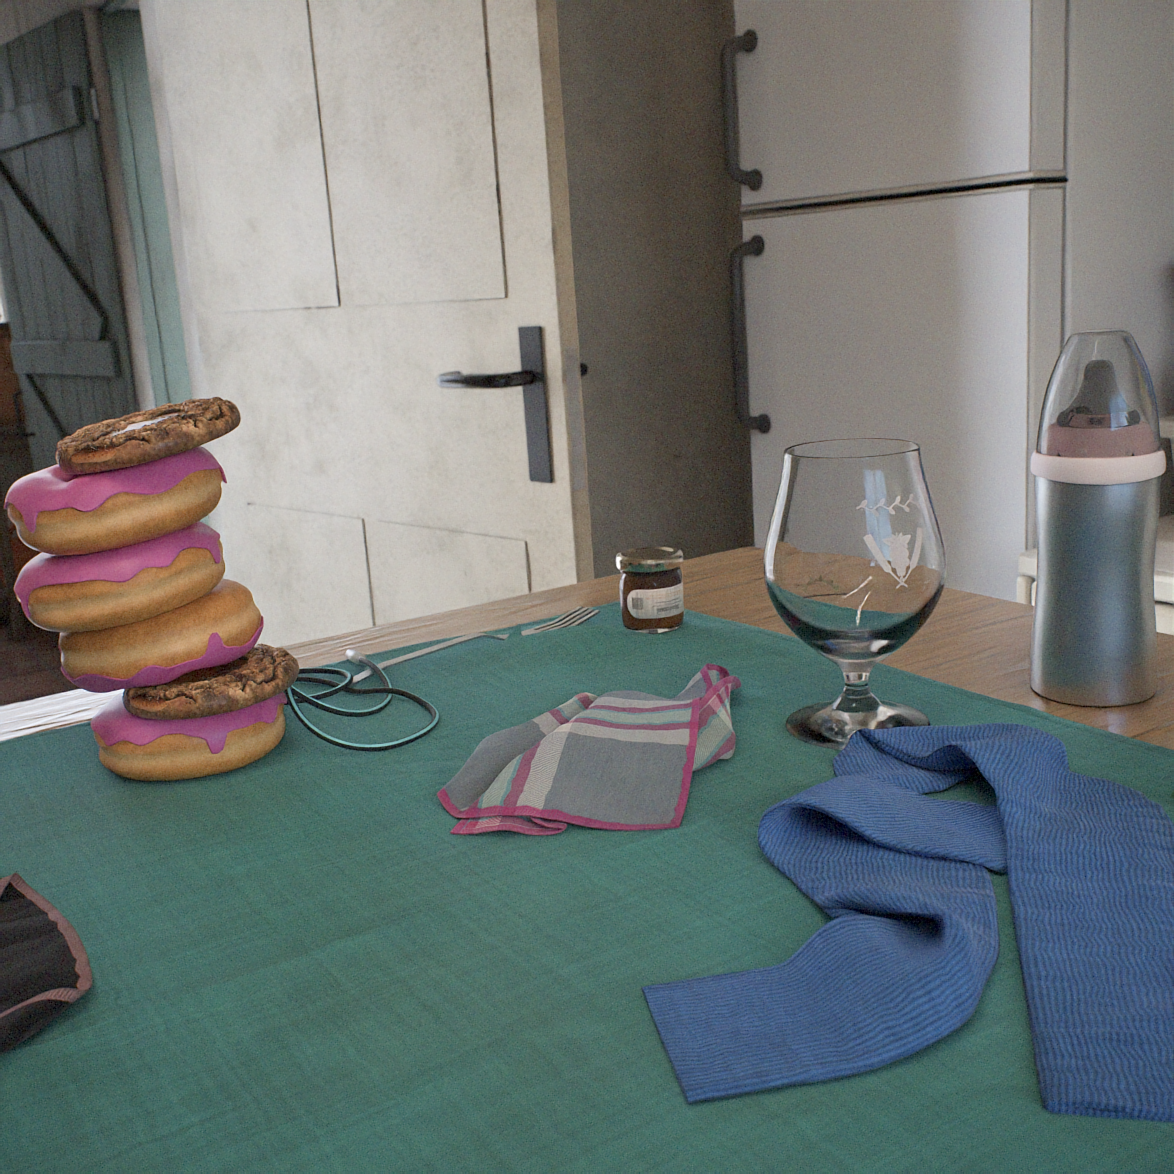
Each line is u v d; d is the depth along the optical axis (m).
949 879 0.513
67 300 4.214
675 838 0.573
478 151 1.832
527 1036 0.433
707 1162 0.367
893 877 0.516
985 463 1.700
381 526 2.175
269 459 2.374
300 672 0.847
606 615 0.954
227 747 0.676
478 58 1.794
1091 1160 0.357
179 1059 0.433
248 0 2.125
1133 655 0.697
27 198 4.290
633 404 3.043
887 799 0.567
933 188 1.691
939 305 1.717
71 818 0.643
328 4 1.989
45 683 4.401
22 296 4.499
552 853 0.568
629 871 0.546
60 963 0.499
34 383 4.571
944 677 0.770
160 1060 0.434
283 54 2.091
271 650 0.713
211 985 0.477
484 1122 0.390
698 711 0.660
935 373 1.744
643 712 0.671
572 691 0.786
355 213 2.050
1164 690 0.723
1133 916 0.475
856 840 0.548
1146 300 1.713
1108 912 0.480
